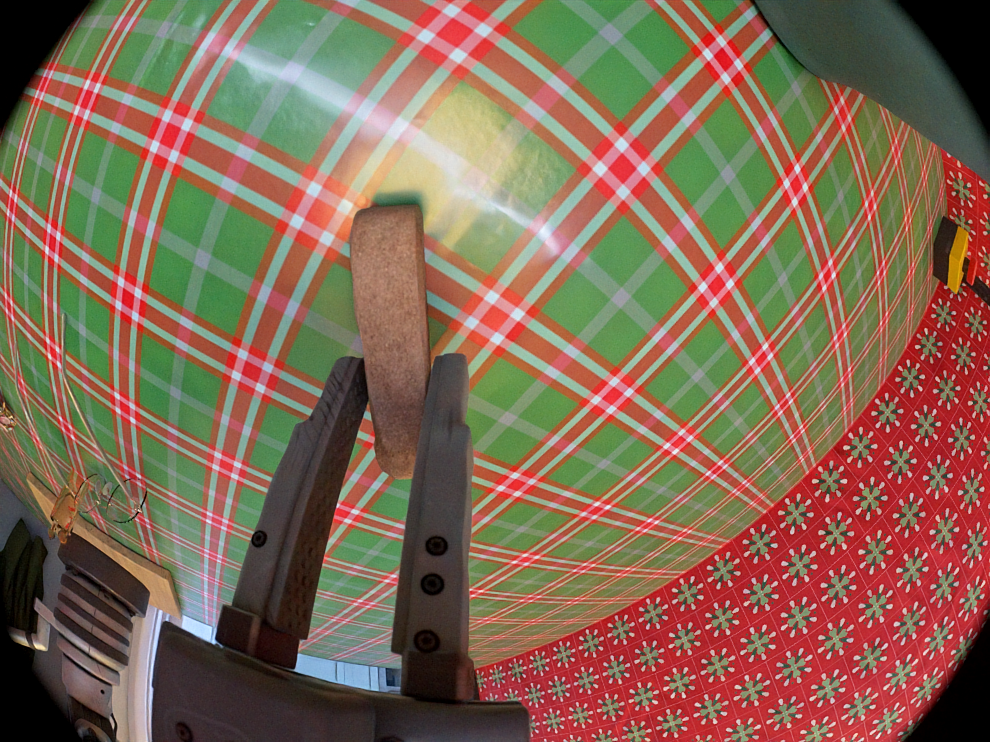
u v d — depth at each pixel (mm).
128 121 64
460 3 79
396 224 96
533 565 311
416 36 85
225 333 136
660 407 211
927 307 235
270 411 165
